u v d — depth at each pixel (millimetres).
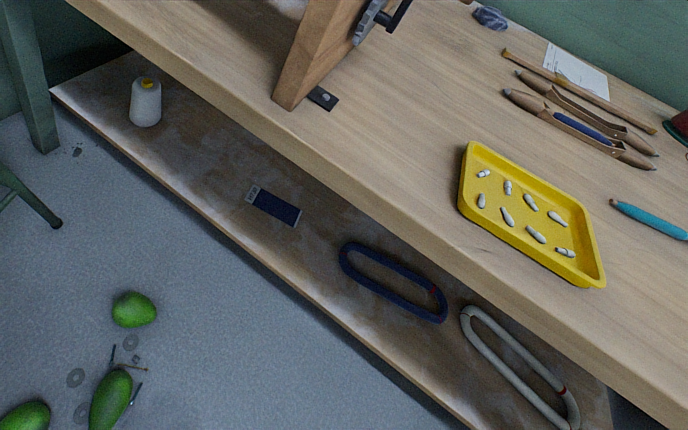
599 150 574
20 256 834
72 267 851
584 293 354
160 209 1017
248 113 400
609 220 452
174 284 894
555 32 887
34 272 820
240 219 862
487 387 770
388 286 861
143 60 1141
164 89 1082
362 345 933
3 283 789
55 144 1032
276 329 895
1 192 917
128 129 941
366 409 837
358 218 973
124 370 751
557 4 857
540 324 338
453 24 765
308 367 859
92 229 923
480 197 392
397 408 858
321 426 789
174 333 823
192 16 477
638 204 499
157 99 913
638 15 794
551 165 498
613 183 517
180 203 1048
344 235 922
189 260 945
